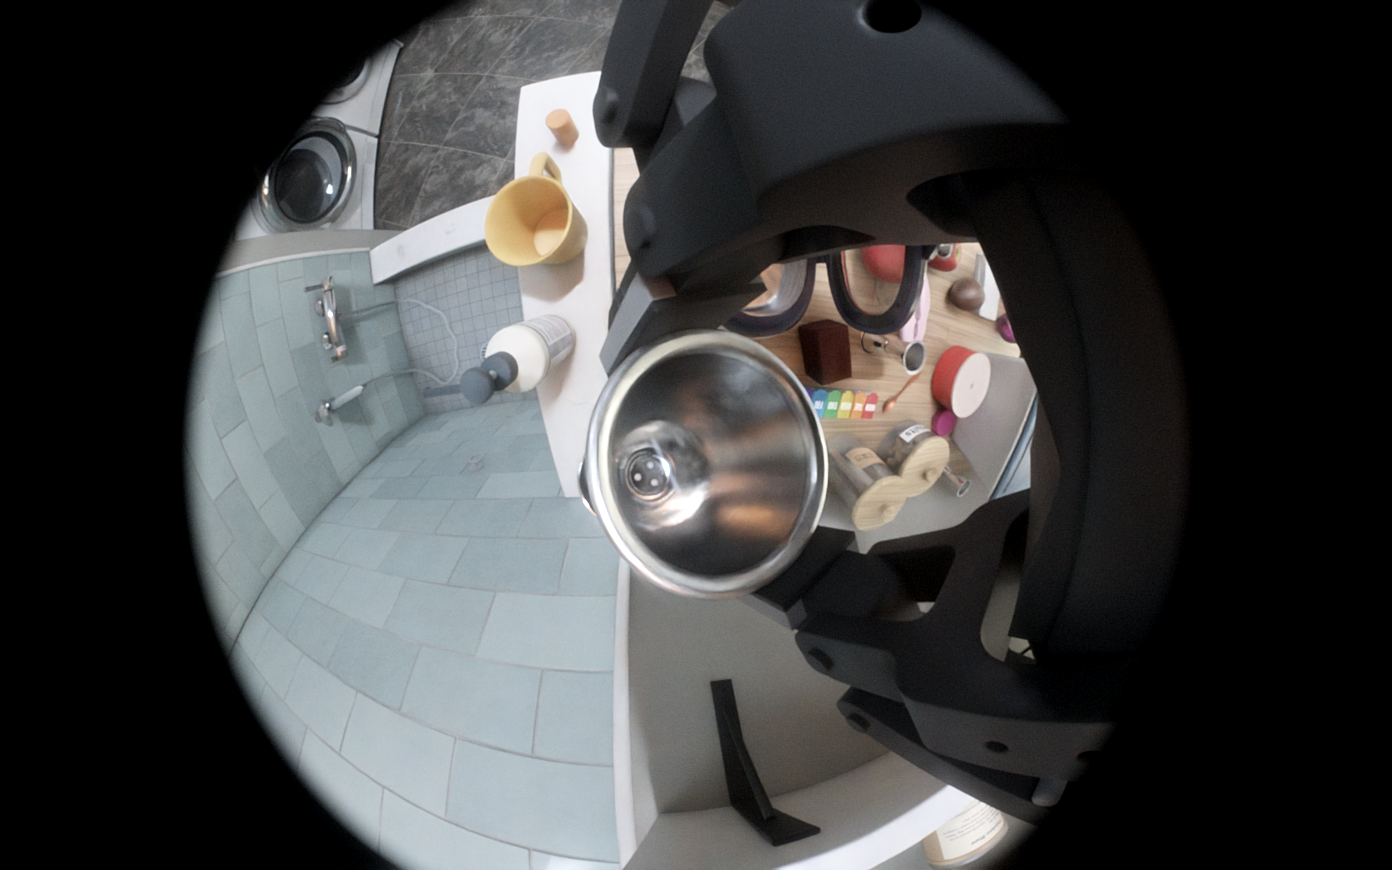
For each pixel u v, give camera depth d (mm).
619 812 129
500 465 606
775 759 184
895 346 316
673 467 101
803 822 66
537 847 79
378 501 456
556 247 220
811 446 57
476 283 710
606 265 330
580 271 329
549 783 144
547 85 159
